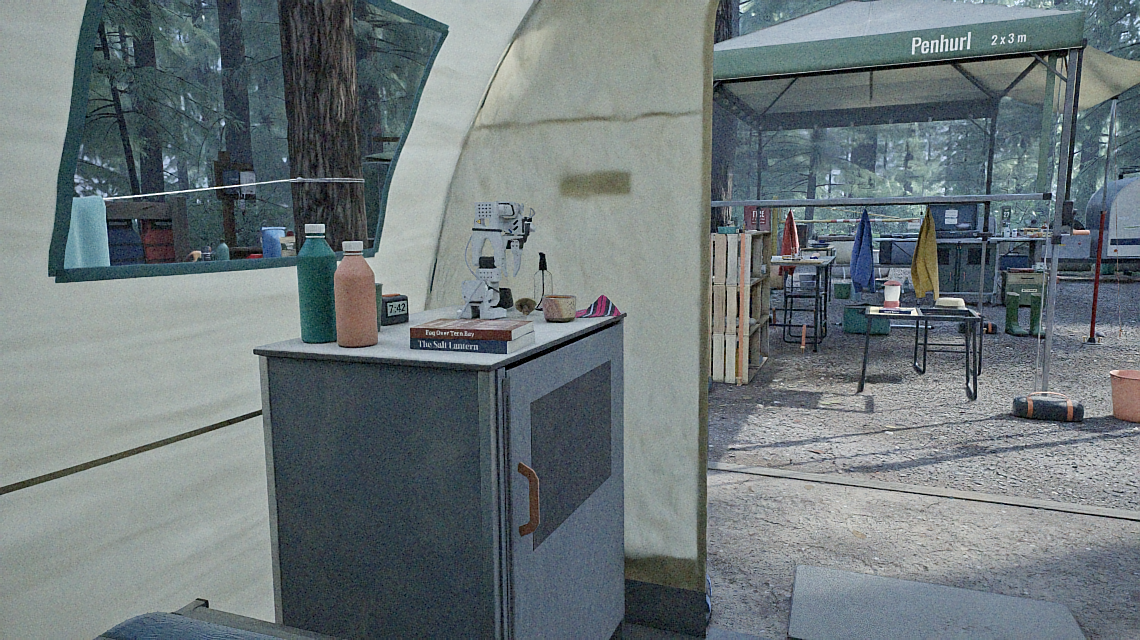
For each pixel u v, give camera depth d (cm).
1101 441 371.4
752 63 453.3
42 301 113.4
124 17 107.4
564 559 153.5
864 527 269.8
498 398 123.6
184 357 139.2
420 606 132.9
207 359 144.0
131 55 110.8
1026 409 410.7
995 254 891.1
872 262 725.2
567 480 153.0
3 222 105.1
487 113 202.5
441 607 131.2
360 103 157.3
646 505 200.9
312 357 133.6
